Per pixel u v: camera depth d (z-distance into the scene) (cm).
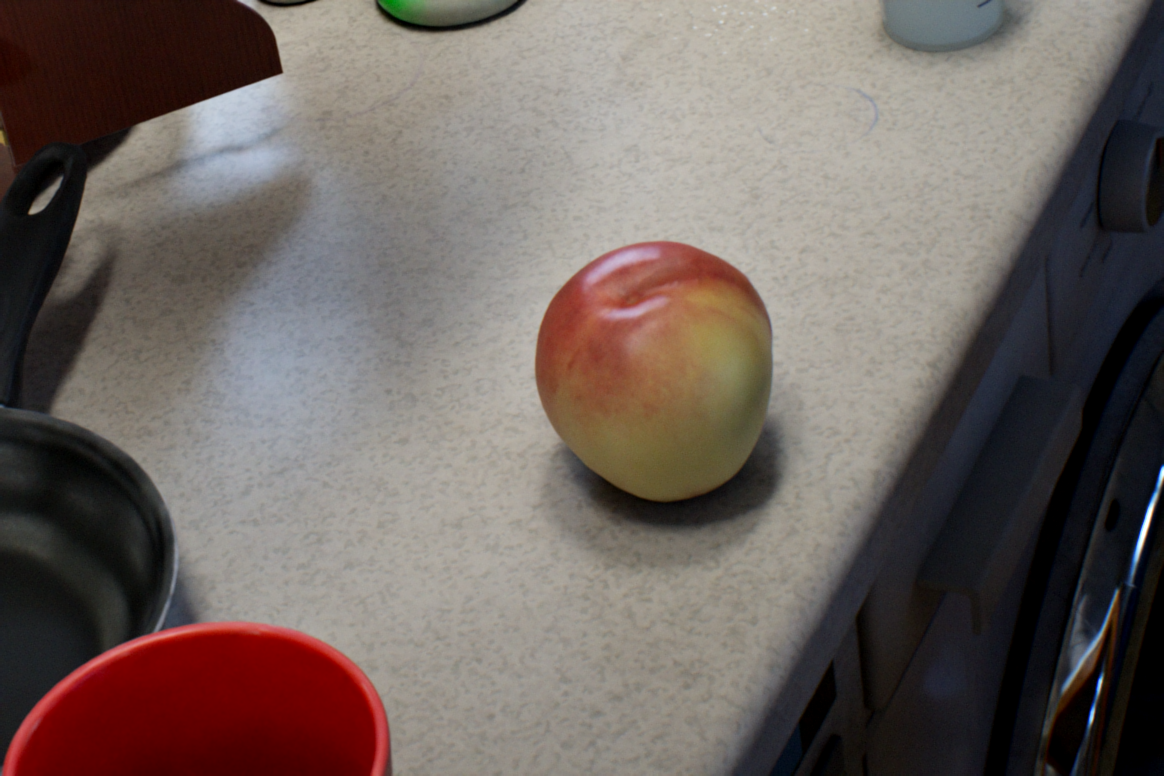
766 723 90.1
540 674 92.1
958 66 116.8
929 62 117.4
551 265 110.5
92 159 122.5
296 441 104.3
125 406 107.8
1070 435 119.6
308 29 128.3
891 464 98.2
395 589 96.7
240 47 119.4
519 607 94.9
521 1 127.1
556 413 96.4
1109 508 129.3
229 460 104.0
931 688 117.5
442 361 106.7
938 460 101.9
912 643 113.0
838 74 117.9
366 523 99.8
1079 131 112.8
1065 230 124.4
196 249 115.6
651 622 93.2
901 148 112.7
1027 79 115.1
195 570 99.3
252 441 104.7
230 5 118.4
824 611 93.5
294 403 106.2
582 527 97.7
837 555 94.8
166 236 116.7
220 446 104.8
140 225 117.7
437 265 111.8
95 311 113.2
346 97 123.1
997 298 105.6
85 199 120.0
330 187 117.6
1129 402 133.0
